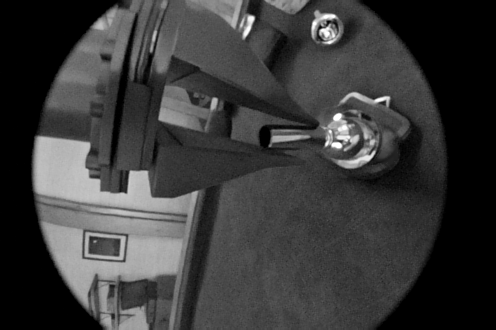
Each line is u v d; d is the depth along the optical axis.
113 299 2.000
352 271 0.149
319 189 0.202
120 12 0.052
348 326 0.136
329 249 0.175
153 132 0.059
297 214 0.225
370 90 0.163
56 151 1.809
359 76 0.176
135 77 0.056
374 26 0.160
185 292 0.502
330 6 0.225
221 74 0.063
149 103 0.056
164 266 2.492
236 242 0.355
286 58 0.312
